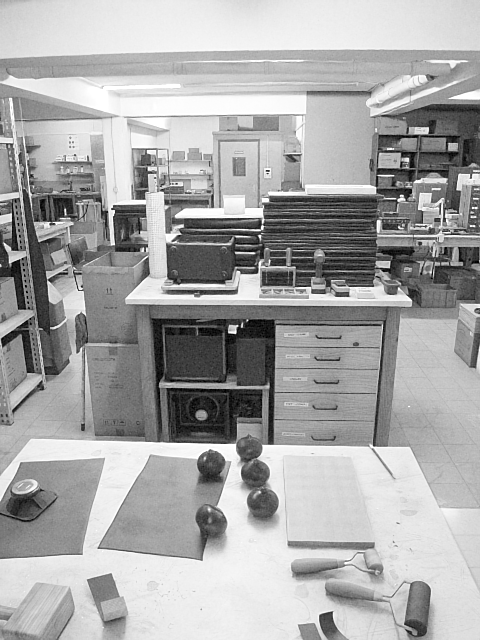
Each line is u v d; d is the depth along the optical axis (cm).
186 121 1273.8
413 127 790.6
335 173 853.8
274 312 264.5
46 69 459.2
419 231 579.9
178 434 301.2
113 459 144.5
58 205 1352.2
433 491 263.1
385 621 92.1
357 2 302.7
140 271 305.6
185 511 122.7
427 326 522.5
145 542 112.5
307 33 309.4
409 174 845.6
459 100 573.0
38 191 1306.2
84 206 974.1
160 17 310.7
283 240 276.8
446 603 95.6
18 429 326.9
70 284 708.1
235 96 824.0
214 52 318.7
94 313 301.0
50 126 1292.8
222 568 105.3
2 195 318.5
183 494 129.0
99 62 345.2
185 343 277.4
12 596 97.7
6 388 325.7
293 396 278.1
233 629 91.0
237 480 134.8
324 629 90.5
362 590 95.7
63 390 382.8
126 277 292.8
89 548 110.7
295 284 281.7
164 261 303.0
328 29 308.1
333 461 140.2
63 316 414.6
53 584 93.6
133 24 312.6
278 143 1108.7
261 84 724.3
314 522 116.4
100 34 315.2
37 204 1226.1
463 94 558.5
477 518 242.1
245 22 309.3
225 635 89.8
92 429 327.3
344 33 308.3
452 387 383.2
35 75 461.7
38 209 1232.1
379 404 276.0
